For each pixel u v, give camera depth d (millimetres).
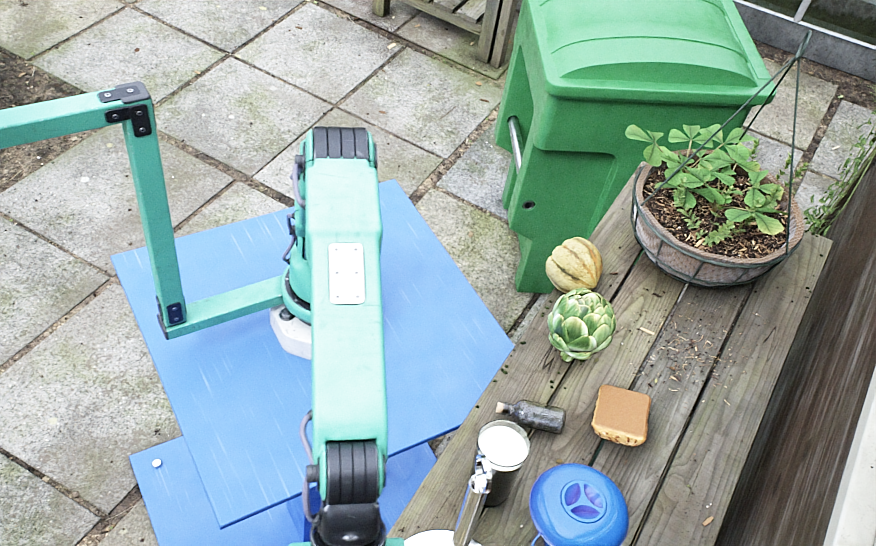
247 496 1204
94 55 3002
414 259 1535
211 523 1933
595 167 2145
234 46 3128
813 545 980
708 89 1942
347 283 810
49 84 2879
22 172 2603
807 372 1553
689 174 1402
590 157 2118
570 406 1322
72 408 2100
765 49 3511
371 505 759
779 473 1321
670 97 1936
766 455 1485
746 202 1409
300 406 1308
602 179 2177
